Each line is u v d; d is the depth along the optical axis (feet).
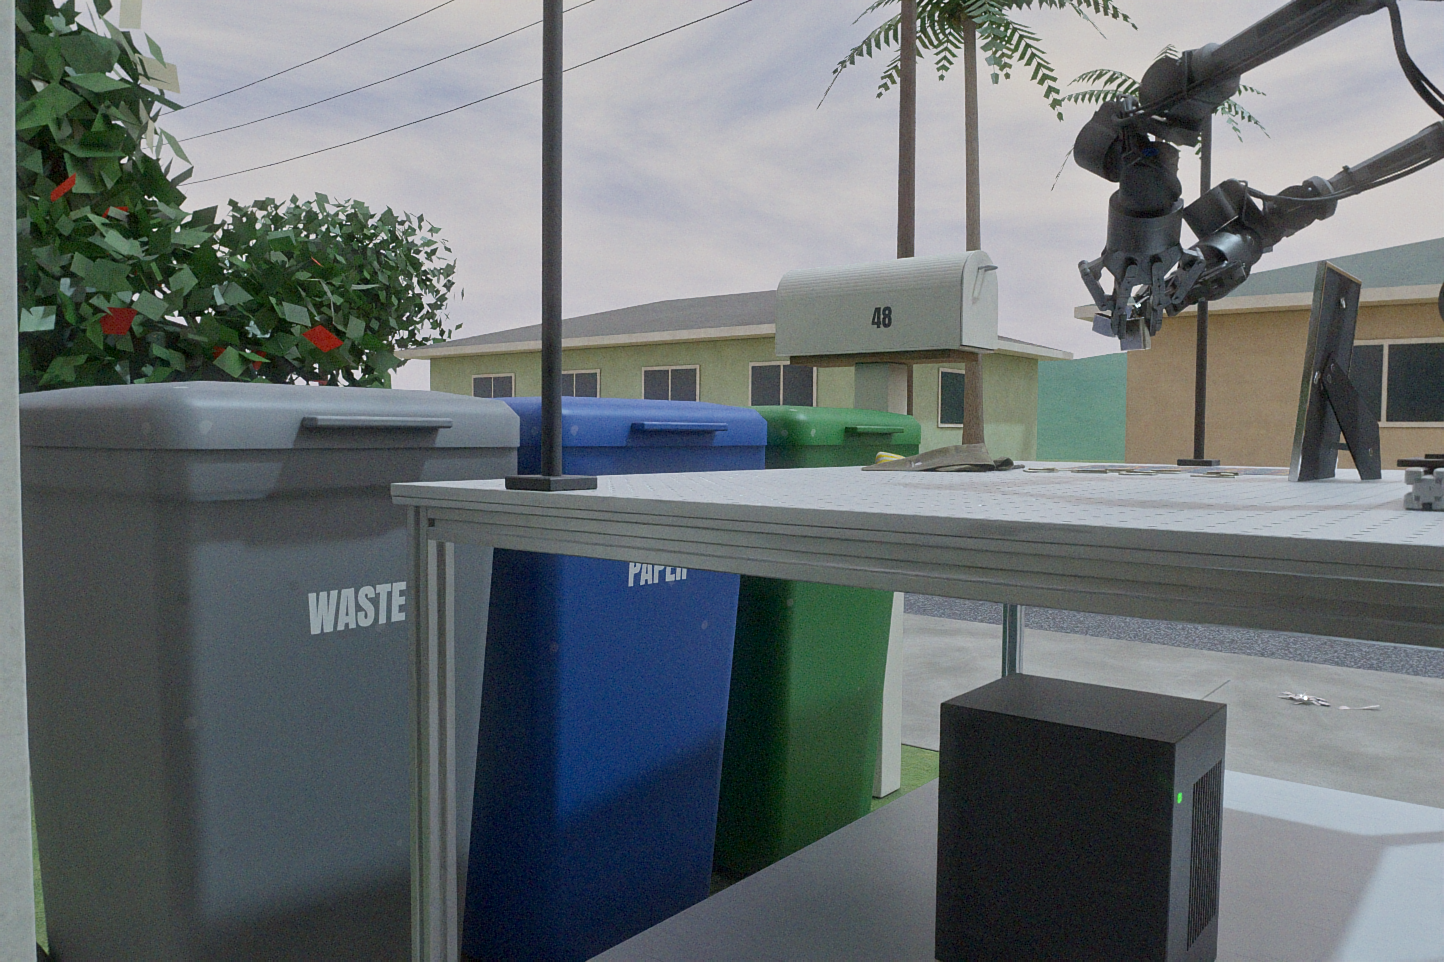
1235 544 1.895
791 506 2.514
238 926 3.751
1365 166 4.301
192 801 3.584
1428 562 1.713
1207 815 3.854
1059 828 3.747
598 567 5.013
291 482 3.673
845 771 6.960
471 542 3.279
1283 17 3.113
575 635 4.954
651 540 2.849
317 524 3.836
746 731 6.443
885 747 8.137
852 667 6.879
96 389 3.874
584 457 4.804
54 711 4.081
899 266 7.810
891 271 7.822
